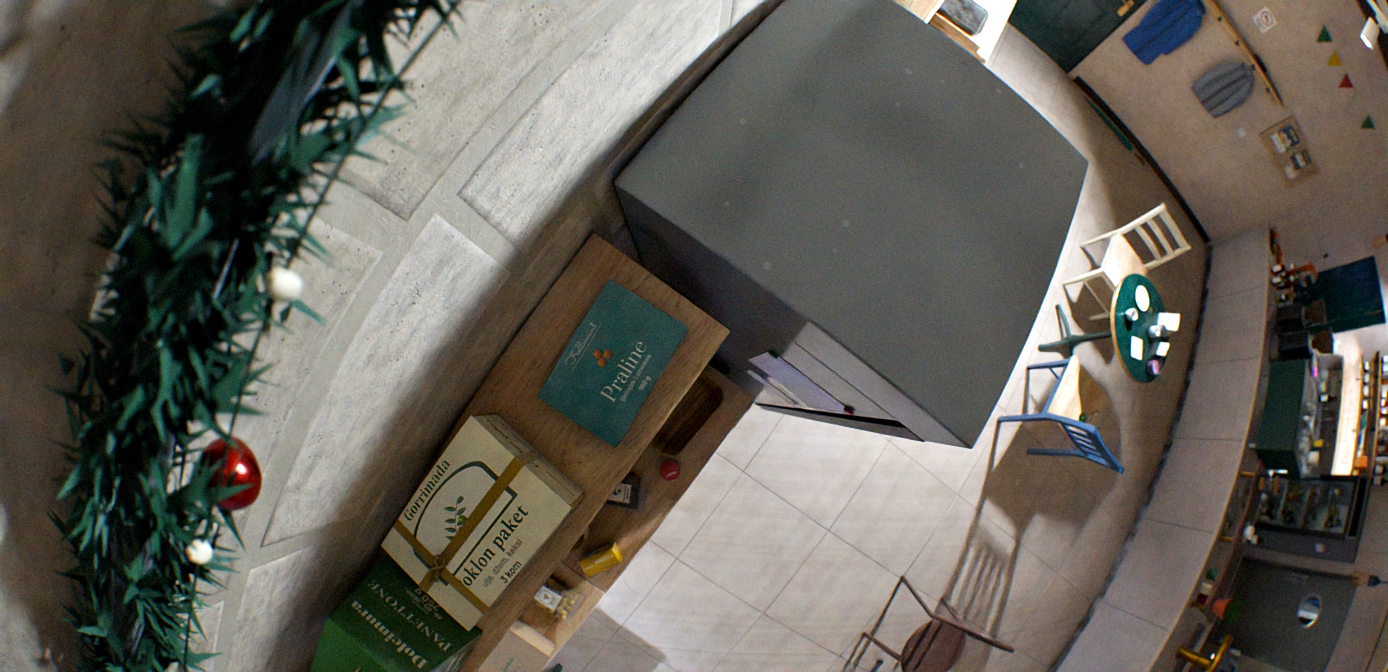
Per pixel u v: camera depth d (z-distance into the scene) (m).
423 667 0.475
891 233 0.601
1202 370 2.343
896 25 0.647
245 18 0.069
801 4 0.648
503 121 0.353
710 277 0.725
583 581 1.571
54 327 0.069
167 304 0.086
